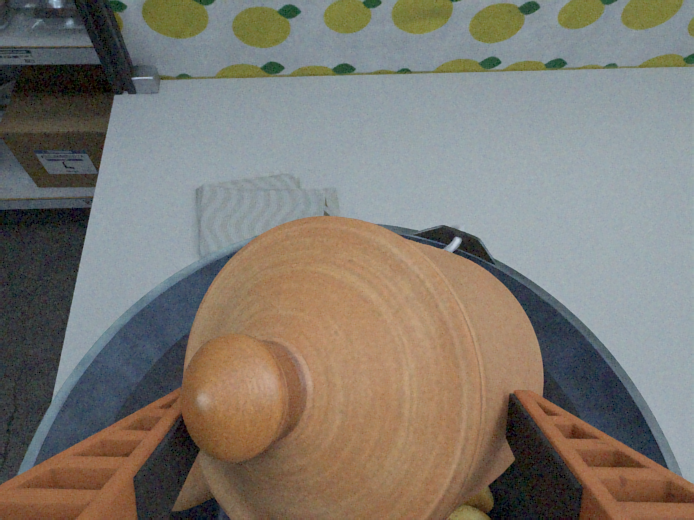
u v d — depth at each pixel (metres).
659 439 0.261
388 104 0.718
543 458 0.098
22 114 1.178
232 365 0.093
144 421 0.107
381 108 0.713
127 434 0.098
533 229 0.617
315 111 0.705
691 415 0.509
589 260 0.598
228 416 0.091
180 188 0.628
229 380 0.092
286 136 0.679
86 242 0.584
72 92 1.219
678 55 0.765
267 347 0.097
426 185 0.646
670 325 0.559
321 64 0.725
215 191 0.587
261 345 0.096
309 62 0.721
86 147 1.201
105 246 0.582
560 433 0.100
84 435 0.272
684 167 0.678
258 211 0.590
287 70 0.729
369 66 0.735
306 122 0.694
